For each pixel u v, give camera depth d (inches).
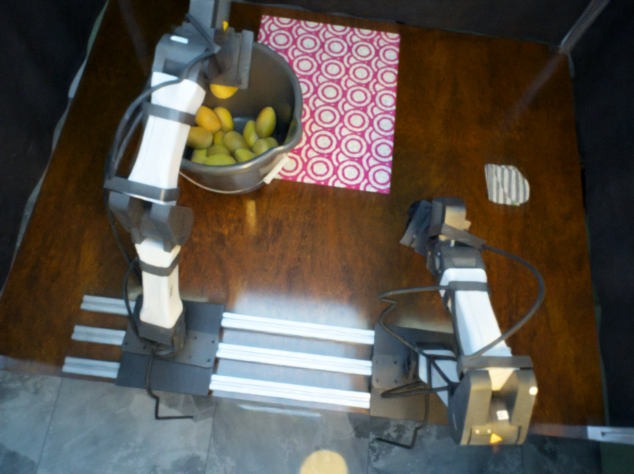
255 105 48.02
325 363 40.89
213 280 43.87
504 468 70.81
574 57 55.79
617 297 43.12
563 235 47.87
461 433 25.28
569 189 49.85
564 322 44.62
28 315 41.65
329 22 55.87
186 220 29.59
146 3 55.11
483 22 55.45
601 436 40.13
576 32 53.26
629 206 42.86
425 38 55.95
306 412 71.83
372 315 43.67
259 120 45.80
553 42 55.65
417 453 70.78
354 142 50.00
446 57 55.13
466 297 28.25
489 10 53.79
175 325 35.00
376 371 40.12
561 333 44.22
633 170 42.50
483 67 54.96
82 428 69.03
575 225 48.37
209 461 68.59
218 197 46.89
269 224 46.22
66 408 69.84
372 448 70.63
